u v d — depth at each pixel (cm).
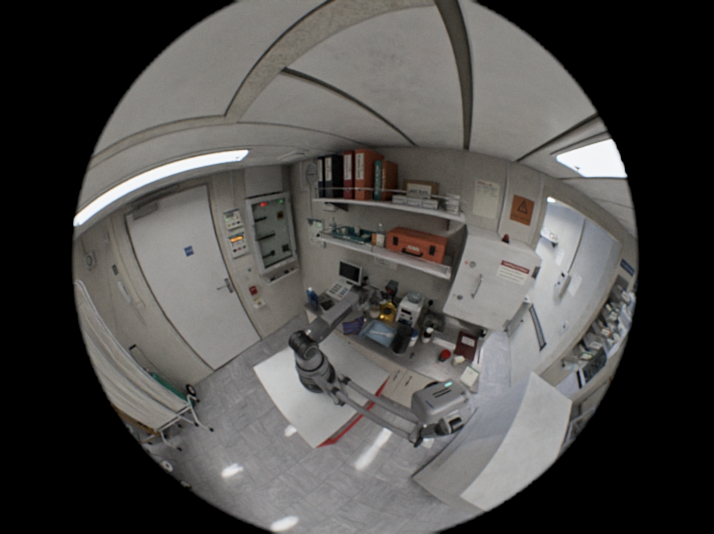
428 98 24.3
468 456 26.6
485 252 56.6
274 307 192.4
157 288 64.5
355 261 145.9
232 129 32.6
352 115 41.2
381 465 56.6
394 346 86.5
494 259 54.6
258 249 142.4
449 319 105.5
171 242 74.1
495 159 53.3
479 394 101.7
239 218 124.8
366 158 76.6
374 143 80.3
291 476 38.5
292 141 66.6
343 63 14.3
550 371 43.9
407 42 7.3
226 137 36.9
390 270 126.4
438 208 75.2
